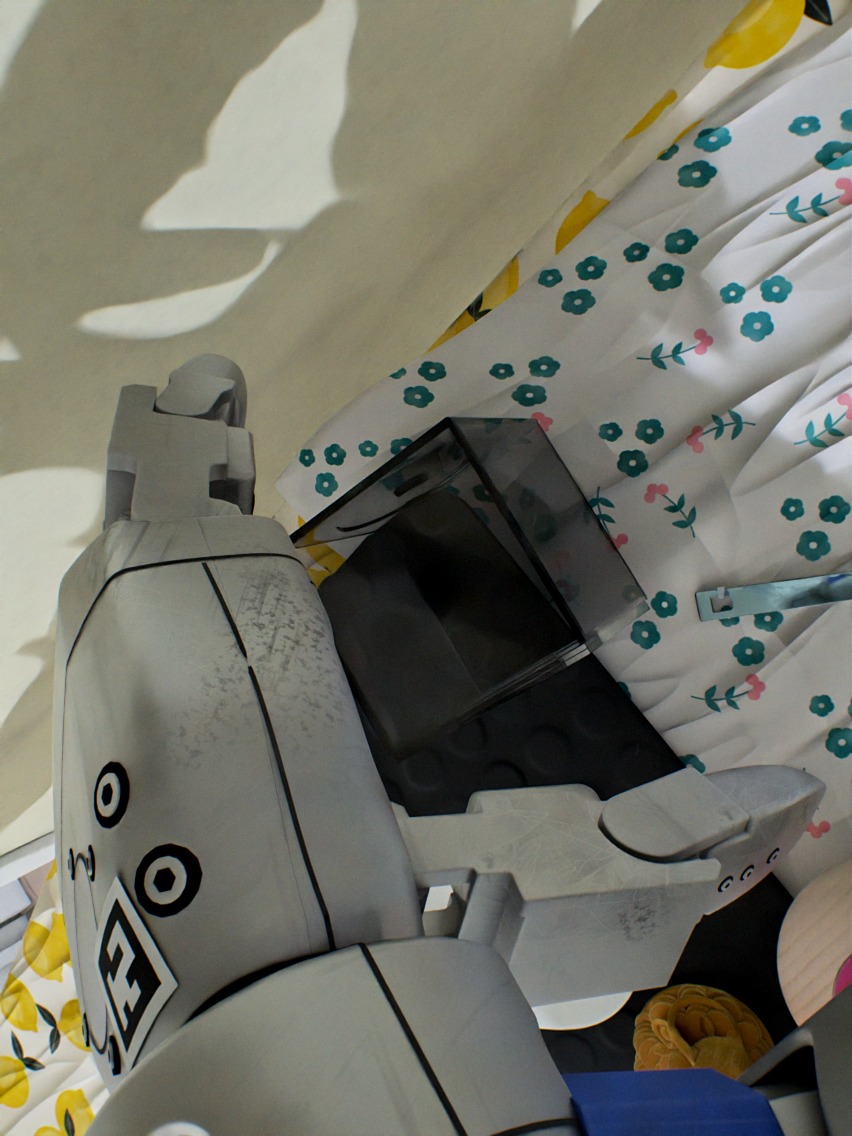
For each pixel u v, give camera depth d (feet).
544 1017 1.226
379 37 0.948
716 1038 1.088
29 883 6.043
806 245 1.015
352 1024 0.324
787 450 1.049
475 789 1.247
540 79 1.205
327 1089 0.306
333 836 0.402
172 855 0.380
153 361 1.156
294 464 1.316
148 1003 0.369
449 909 0.542
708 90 1.037
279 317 1.265
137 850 0.388
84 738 0.436
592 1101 0.332
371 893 0.393
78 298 0.974
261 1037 0.322
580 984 0.513
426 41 1.000
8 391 1.023
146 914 0.378
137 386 0.673
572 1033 1.232
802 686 1.073
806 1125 0.336
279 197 1.054
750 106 1.019
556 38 1.154
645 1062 1.144
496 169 1.321
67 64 0.742
